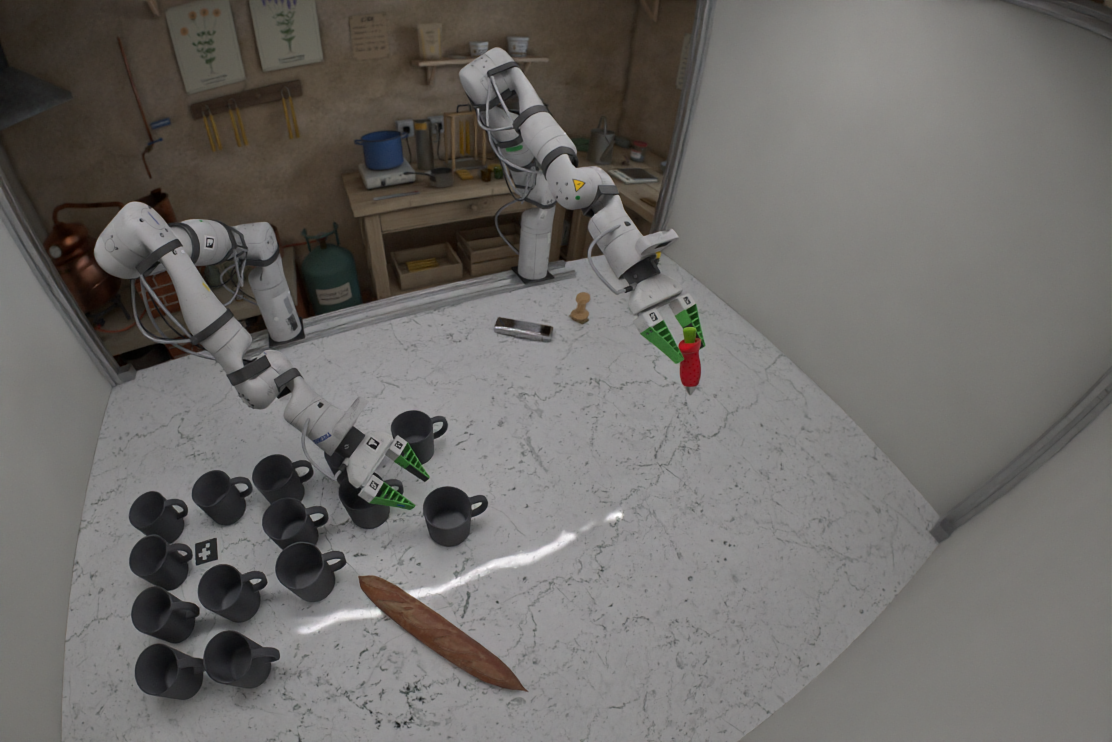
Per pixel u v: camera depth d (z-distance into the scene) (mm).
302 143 2028
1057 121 297
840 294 863
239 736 521
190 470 876
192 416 987
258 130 1899
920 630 377
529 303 1256
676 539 739
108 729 495
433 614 645
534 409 976
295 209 2269
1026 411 474
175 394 1042
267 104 1818
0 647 437
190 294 585
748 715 508
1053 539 246
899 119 580
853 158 716
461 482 851
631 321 1190
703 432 908
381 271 2123
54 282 814
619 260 639
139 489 837
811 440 870
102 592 667
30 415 694
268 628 649
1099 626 109
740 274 1164
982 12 332
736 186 1070
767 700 518
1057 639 142
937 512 689
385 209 1868
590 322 1189
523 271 1293
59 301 855
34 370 736
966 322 574
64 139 1532
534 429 936
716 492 801
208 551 744
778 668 550
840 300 867
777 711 499
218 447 920
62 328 871
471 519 794
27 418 683
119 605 653
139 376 1097
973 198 494
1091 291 322
